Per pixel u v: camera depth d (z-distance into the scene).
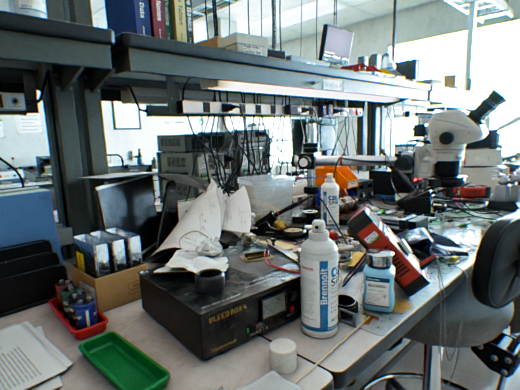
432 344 0.949
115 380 0.503
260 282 0.659
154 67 0.928
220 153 1.776
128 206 1.032
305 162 1.392
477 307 1.007
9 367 0.562
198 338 0.564
